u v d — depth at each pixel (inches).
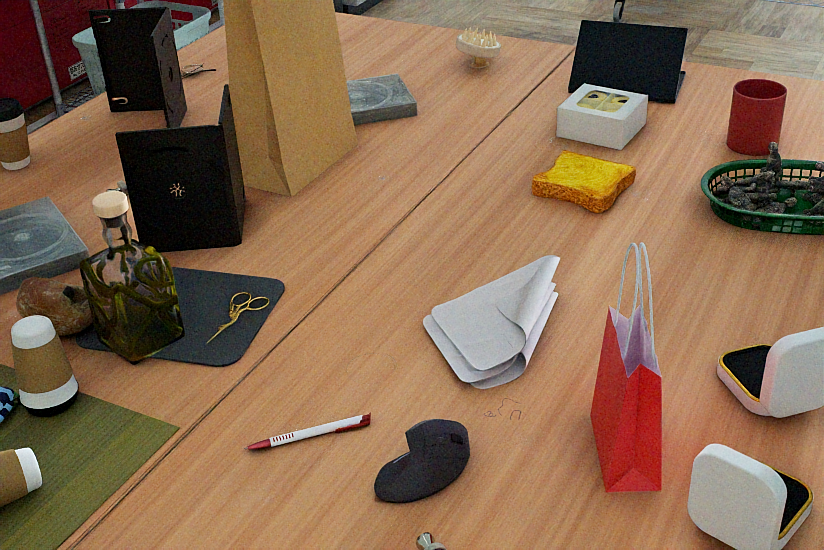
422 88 76.64
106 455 45.41
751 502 37.33
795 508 40.16
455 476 43.03
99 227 61.92
